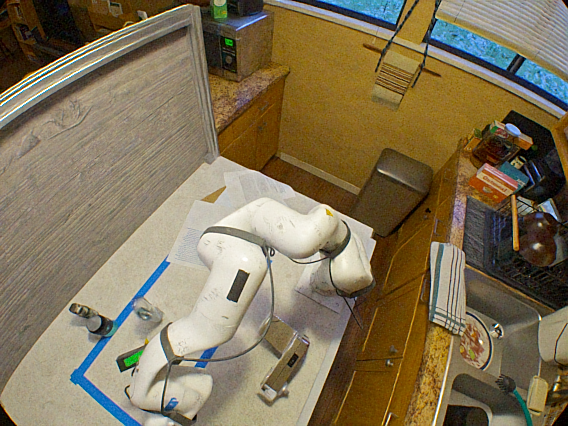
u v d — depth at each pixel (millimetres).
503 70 1147
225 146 1489
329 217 446
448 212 1227
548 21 834
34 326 672
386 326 1287
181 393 382
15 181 490
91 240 778
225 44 1342
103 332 691
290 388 724
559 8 745
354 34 1358
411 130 1609
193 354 750
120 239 905
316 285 897
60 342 708
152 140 841
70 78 480
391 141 1744
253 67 1564
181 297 844
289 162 2435
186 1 1284
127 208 873
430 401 678
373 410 936
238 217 471
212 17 1322
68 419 590
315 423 1311
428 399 681
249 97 1448
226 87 1488
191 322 383
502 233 1029
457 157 1383
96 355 707
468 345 954
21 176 499
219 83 1507
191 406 390
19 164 485
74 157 609
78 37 2308
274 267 943
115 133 694
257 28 1395
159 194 1005
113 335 748
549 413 631
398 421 737
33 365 652
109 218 813
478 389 767
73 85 524
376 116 1665
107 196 767
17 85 410
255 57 1528
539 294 900
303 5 1381
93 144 644
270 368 703
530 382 699
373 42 1306
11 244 530
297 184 2298
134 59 637
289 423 670
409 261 1450
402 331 1087
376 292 1794
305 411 694
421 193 1534
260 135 1874
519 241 877
